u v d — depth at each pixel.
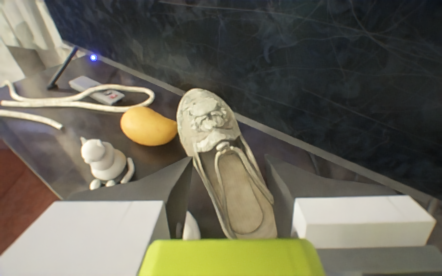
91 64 0.689
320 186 0.085
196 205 0.350
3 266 0.054
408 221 0.064
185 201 0.111
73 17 0.523
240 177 0.154
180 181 0.101
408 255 0.065
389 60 0.221
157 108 0.530
